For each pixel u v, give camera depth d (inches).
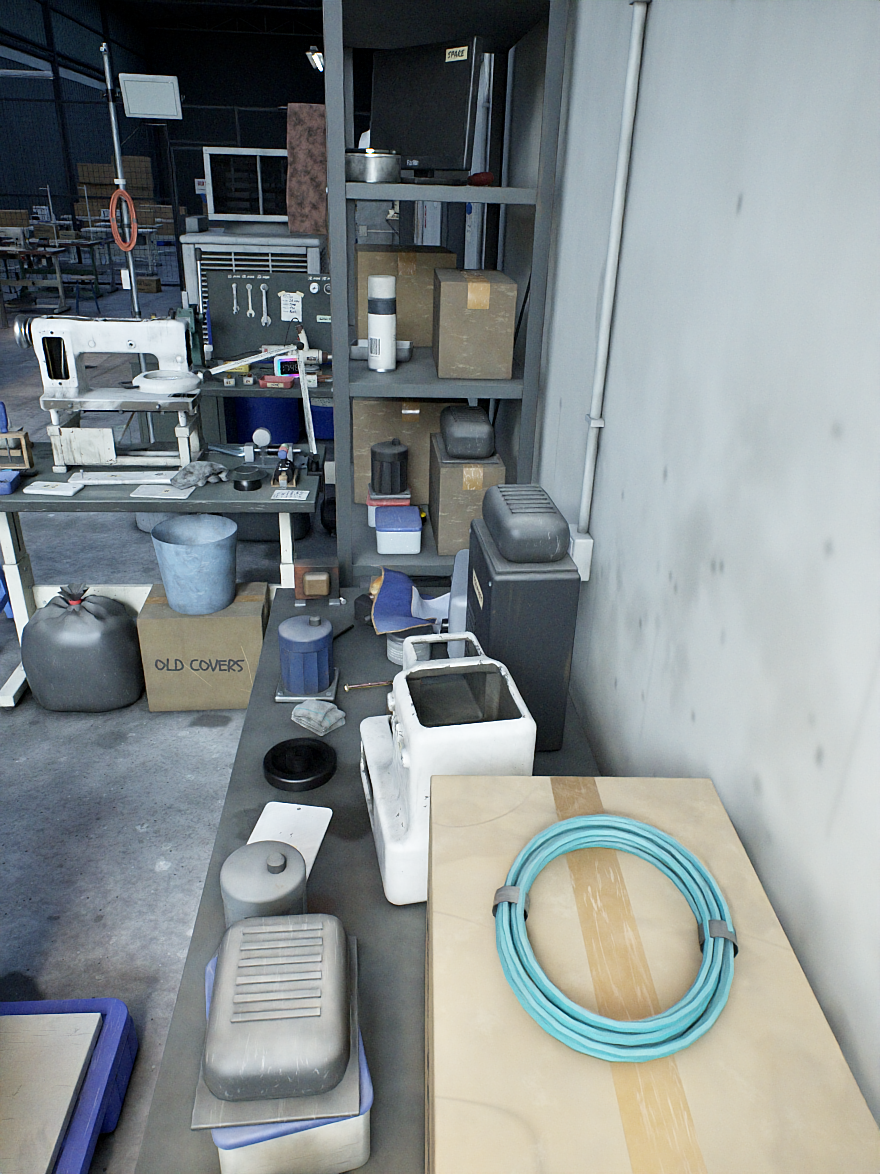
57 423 106.22
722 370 36.87
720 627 37.21
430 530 89.36
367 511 93.94
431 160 73.30
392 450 87.28
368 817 49.82
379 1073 35.60
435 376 76.87
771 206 32.24
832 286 27.96
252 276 164.52
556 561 51.85
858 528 26.51
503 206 99.72
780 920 31.77
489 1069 23.42
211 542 104.75
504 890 28.10
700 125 39.24
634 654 49.67
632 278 49.74
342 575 80.98
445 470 79.56
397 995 39.04
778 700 31.85
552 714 54.84
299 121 91.90
